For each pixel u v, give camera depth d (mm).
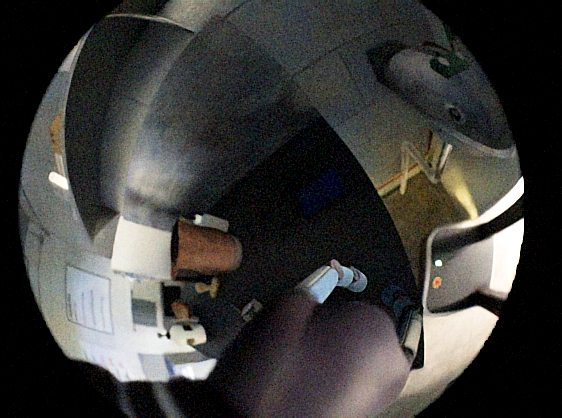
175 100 254
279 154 436
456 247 373
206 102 284
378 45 175
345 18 133
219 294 440
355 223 251
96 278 770
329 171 299
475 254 256
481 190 219
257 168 486
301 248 309
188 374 706
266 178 443
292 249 322
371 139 473
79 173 166
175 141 344
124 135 275
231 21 144
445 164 237
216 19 127
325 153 328
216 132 358
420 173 738
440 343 270
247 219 447
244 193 493
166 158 378
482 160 164
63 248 503
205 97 273
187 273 505
